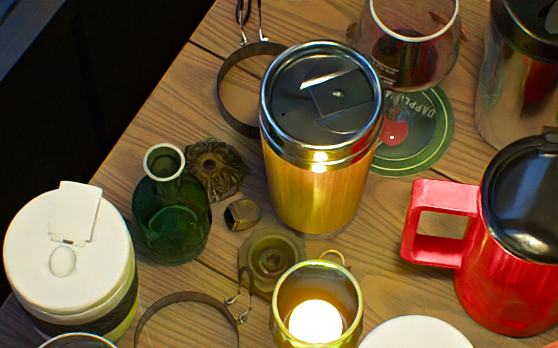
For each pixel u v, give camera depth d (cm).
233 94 117.3
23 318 109.7
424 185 99.2
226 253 111.9
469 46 119.2
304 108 98.5
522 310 104.2
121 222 99.1
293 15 120.2
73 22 145.0
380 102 97.5
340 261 111.7
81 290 97.8
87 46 148.2
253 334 109.4
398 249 112.1
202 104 116.9
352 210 109.7
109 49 153.7
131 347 108.9
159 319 109.8
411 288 110.9
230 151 114.8
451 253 107.6
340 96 98.5
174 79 117.8
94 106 161.1
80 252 98.5
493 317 106.6
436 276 111.3
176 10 170.3
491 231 96.3
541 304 102.6
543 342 109.3
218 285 110.9
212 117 116.5
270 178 105.8
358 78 99.3
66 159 163.7
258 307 110.2
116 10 154.4
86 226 98.6
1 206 154.3
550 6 99.7
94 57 151.2
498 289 102.0
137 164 114.8
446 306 110.4
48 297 97.7
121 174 114.5
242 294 110.6
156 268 111.4
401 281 111.1
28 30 136.6
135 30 162.1
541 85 103.1
